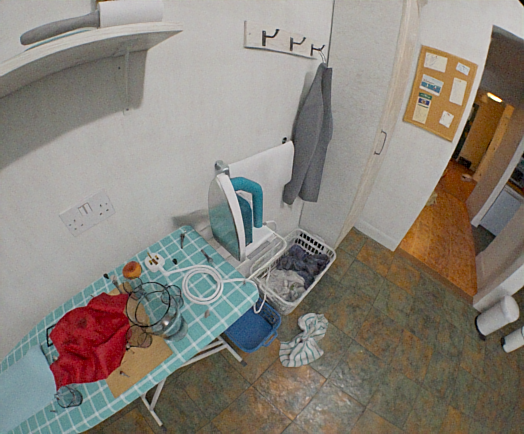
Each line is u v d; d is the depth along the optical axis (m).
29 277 0.310
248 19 0.419
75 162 0.330
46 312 0.376
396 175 1.343
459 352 0.864
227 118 0.605
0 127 0.150
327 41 0.701
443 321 1.087
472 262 1.498
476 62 0.492
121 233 0.522
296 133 0.869
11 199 0.225
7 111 0.149
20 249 0.274
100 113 0.322
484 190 1.865
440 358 0.879
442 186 2.806
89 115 0.304
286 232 1.517
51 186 0.302
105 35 0.143
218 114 0.571
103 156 0.380
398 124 1.134
